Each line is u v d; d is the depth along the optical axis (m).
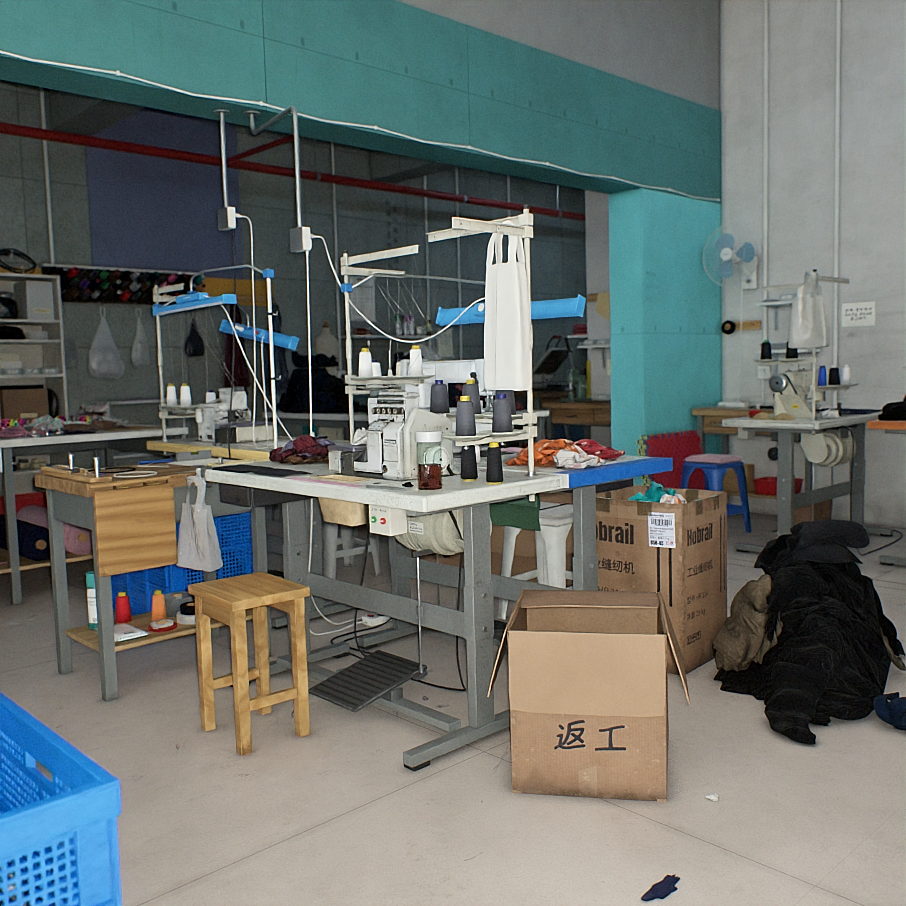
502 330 2.597
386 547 5.512
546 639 2.224
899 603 3.949
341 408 6.082
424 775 2.398
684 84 6.024
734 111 6.276
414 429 2.616
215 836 2.109
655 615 2.581
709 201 6.288
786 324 6.123
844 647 2.790
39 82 3.396
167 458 7.372
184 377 7.444
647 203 5.777
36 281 6.265
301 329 8.215
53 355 6.484
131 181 7.057
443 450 2.646
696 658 3.173
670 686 3.009
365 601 3.051
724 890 1.839
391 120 4.304
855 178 5.718
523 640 2.233
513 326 2.567
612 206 5.902
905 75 5.458
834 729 2.624
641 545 3.162
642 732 2.207
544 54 5.036
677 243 6.034
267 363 7.858
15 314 6.195
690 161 6.100
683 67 6.007
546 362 9.937
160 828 2.154
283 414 6.394
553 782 2.260
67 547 4.575
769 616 2.936
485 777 2.376
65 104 6.395
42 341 6.273
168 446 4.330
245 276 7.795
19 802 1.585
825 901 1.793
